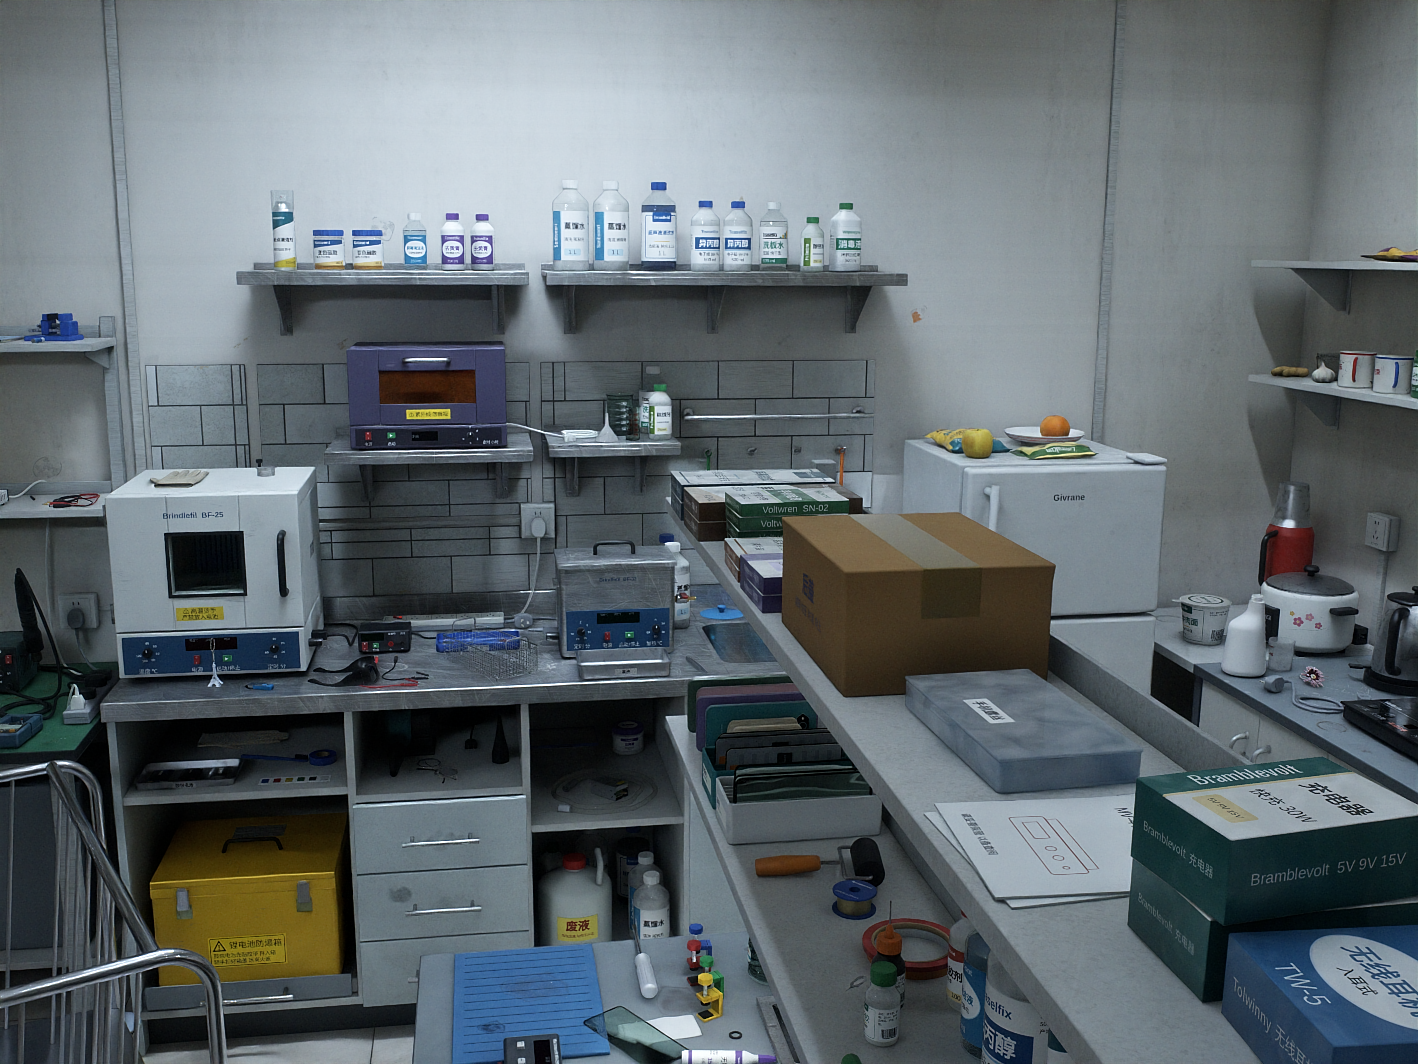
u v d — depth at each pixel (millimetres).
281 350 3355
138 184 3226
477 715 3467
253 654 2994
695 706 1854
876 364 3614
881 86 3473
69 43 3141
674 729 1898
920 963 1242
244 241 3291
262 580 2968
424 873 3044
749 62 3407
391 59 3266
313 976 3065
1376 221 3470
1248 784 653
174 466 3358
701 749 1788
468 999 1840
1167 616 3777
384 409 3131
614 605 3162
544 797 3255
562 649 3166
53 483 3289
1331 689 3142
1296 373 3638
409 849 3028
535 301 3434
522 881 3087
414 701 2946
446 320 3407
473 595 3539
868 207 3529
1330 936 595
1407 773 2628
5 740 2813
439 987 1881
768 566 1318
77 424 3308
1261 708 3047
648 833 3750
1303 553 3642
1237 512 3875
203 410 3344
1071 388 3718
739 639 3516
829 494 1554
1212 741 865
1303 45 3639
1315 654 3420
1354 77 3538
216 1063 2029
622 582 3155
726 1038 1764
